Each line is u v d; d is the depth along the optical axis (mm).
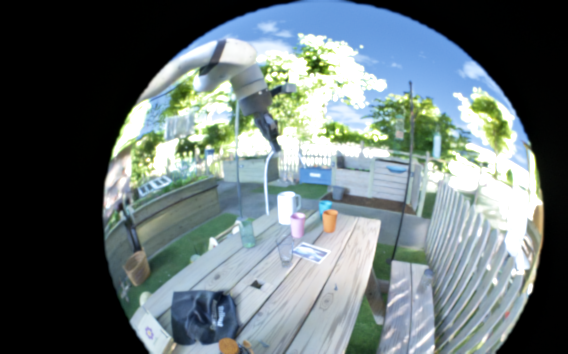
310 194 4103
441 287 1141
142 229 1430
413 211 3367
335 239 930
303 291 598
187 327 347
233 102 5569
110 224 690
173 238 2051
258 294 565
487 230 634
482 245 668
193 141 5435
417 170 3310
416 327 685
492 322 315
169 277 1354
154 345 157
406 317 757
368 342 1024
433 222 1805
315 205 3477
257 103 314
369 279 1046
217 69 177
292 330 444
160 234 1790
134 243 1524
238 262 716
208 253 747
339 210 3280
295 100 6305
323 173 4635
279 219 1075
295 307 529
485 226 663
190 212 2354
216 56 123
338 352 379
